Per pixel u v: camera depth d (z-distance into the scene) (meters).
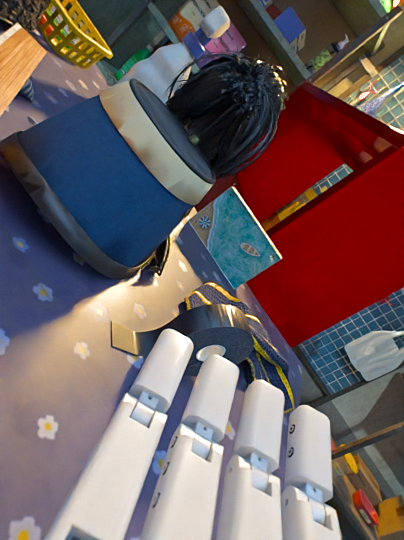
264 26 1.547
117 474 0.084
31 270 0.263
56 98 0.470
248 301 0.657
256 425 0.118
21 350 0.219
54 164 0.265
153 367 0.117
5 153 0.272
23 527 0.168
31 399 0.207
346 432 2.055
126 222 0.294
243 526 0.089
